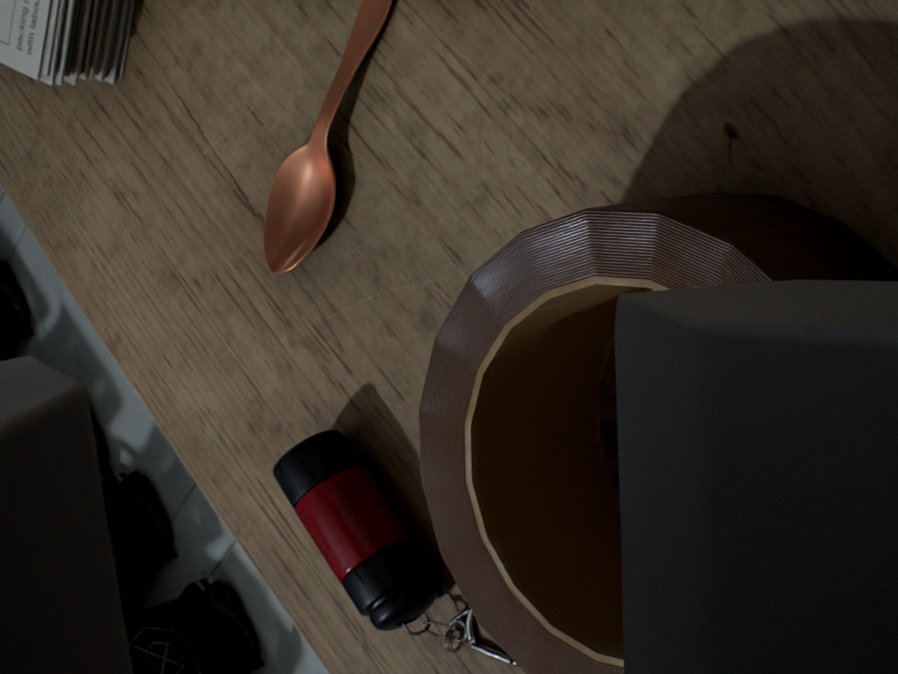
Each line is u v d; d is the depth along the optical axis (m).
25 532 0.053
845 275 0.300
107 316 0.490
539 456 0.354
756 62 0.331
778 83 0.329
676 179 0.349
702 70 0.340
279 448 0.447
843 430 0.058
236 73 0.436
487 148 0.382
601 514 0.364
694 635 0.073
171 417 0.476
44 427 0.056
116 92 0.471
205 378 0.463
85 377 1.924
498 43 0.375
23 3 0.448
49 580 0.055
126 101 0.469
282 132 0.427
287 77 0.423
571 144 0.366
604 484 0.370
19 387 0.065
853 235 0.320
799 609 0.062
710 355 0.065
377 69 0.401
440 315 0.400
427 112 0.393
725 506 0.066
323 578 0.443
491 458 0.340
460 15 0.381
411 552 0.406
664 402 0.076
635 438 0.087
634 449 0.088
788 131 0.329
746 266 0.284
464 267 0.393
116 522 1.881
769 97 0.331
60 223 0.499
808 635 0.062
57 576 0.056
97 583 0.061
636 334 0.084
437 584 0.415
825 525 0.060
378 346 0.416
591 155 0.363
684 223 0.292
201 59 0.444
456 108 0.387
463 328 0.330
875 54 0.313
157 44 0.456
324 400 0.432
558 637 0.326
